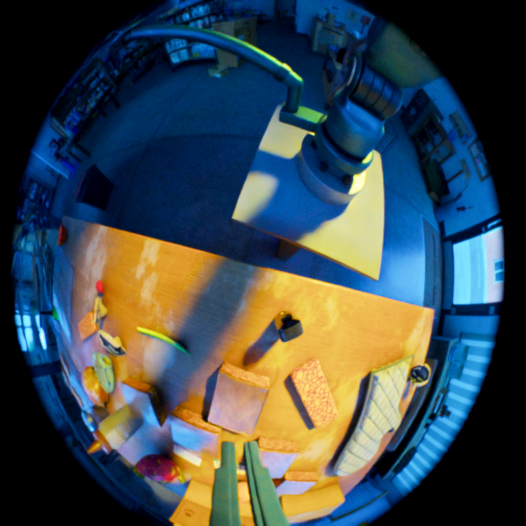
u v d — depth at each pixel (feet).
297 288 0.687
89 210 4.184
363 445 0.467
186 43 3.269
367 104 0.338
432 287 3.370
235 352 0.663
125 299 0.702
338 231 0.895
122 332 0.680
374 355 0.632
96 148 4.844
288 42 5.578
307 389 0.587
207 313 0.686
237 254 3.716
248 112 4.259
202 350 0.667
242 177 3.938
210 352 0.665
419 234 3.635
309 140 0.811
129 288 0.708
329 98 0.456
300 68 4.755
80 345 0.664
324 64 3.919
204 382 0.648
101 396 0.516
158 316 0.688
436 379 2.065
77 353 0.653
